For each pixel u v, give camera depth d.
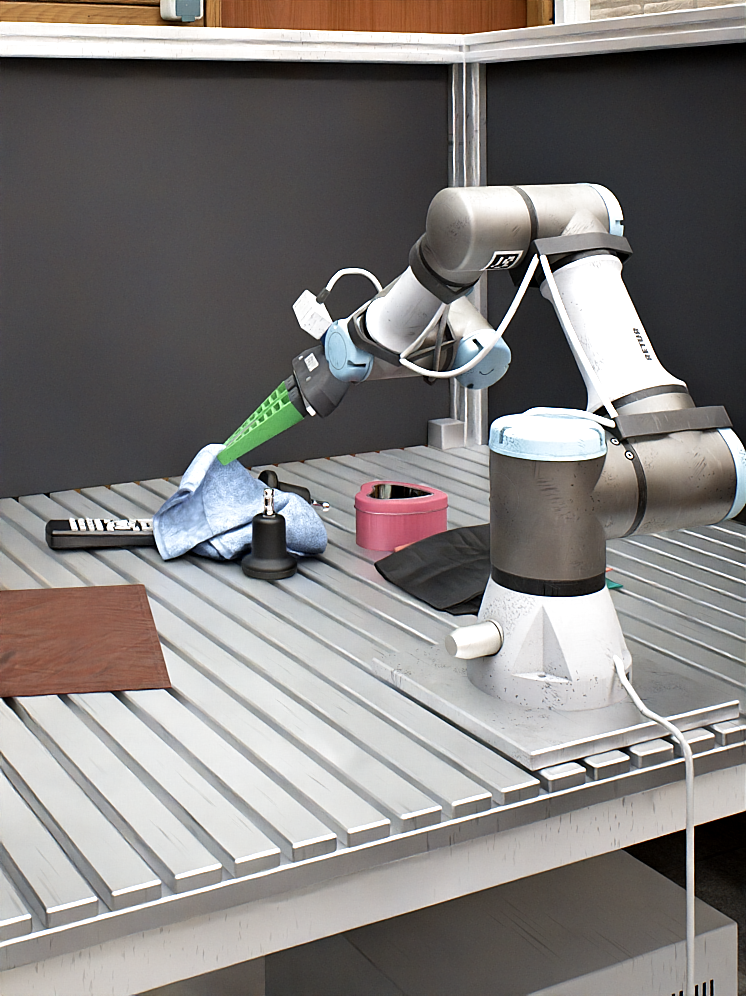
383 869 0.926
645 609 1.315
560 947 1.330
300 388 1.482
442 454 1.955
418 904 0.939
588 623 1.068
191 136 1.846
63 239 1.770
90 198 1.785
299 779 0.975
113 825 0.937
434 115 2.015
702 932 1.352
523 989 1.265
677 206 1.680
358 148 1.960
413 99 1.999
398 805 0.936
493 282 1.999
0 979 0.811
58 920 0.816
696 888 2.291
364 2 3.339
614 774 0.999
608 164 1.785
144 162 1.817
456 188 1.232
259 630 1.270
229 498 1.527
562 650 1.059
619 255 1.281
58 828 0.912
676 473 1.110
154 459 1.829
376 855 0.912
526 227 1.225
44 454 1.763
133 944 0.848
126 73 1.805
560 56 1.844
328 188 1.939
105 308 1.796
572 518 1.070
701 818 1.050
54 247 1.765
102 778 0.979
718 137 1.621
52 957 0.816
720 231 1.621
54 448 1.769
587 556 1.075
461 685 1.103
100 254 1.792
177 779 0.977
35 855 0.875
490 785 0.968
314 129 1.928
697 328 1.655
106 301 1.797
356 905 0.917
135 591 1.376
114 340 1.802
